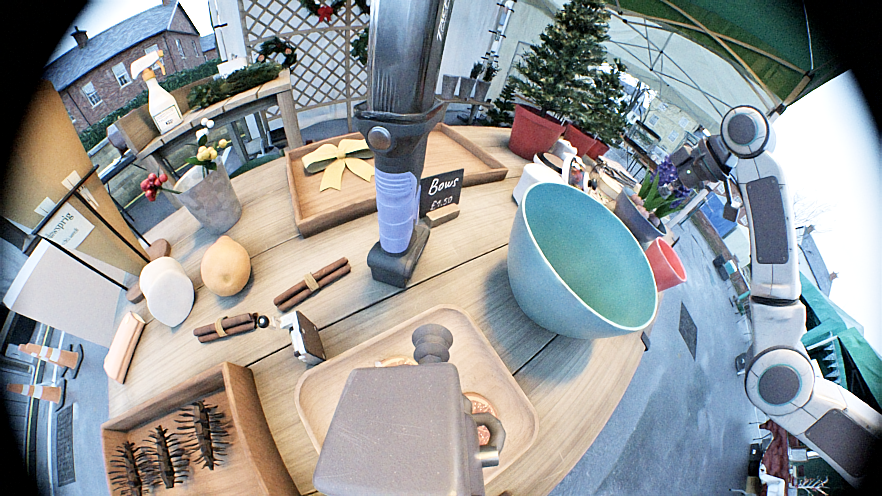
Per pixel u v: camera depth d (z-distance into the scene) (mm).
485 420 71
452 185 276
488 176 369
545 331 250
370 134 93
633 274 198
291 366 173
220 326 150
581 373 230
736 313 2489
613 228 217
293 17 556
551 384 217
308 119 1515
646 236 373
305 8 538
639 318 157
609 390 223
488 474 148
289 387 163
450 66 1720
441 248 281
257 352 169
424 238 249
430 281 253
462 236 299
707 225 4568
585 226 244
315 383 165
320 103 1364
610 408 210
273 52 678
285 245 237
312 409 153
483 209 340
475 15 1151
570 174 342
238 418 103
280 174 307
